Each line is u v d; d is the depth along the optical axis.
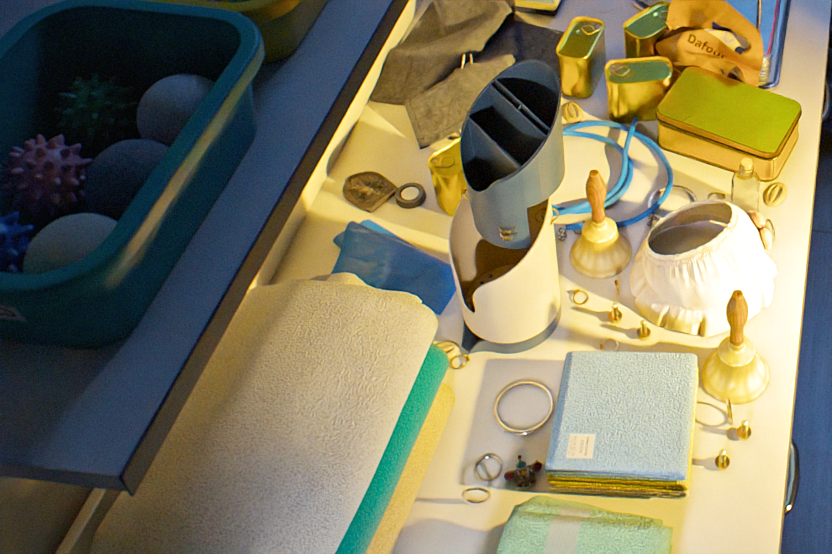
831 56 2.862
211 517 1.003
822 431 2.284
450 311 1.430
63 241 0.769
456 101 1.655
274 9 0.963
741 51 1.721
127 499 1.043
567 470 1.227
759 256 1.433
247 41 0.891
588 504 1.180
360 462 1.073
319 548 1.013
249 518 1.003
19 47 0.885
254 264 0.868
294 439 1.067
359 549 1.093
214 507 1.010
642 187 1.601
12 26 0.981
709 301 1.400
